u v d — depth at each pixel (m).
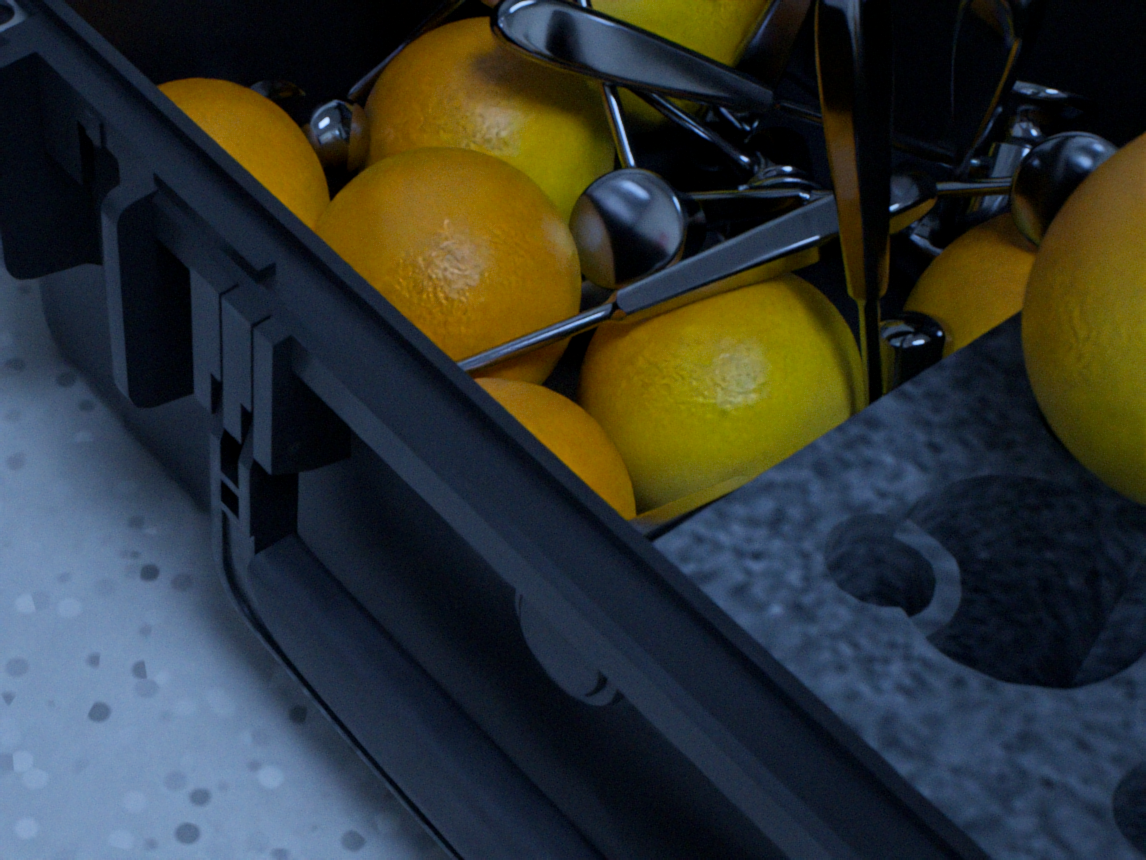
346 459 0.532
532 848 0.500
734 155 0.681
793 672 0.421
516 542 0.442
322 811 0.593
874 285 0.551
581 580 0.434
